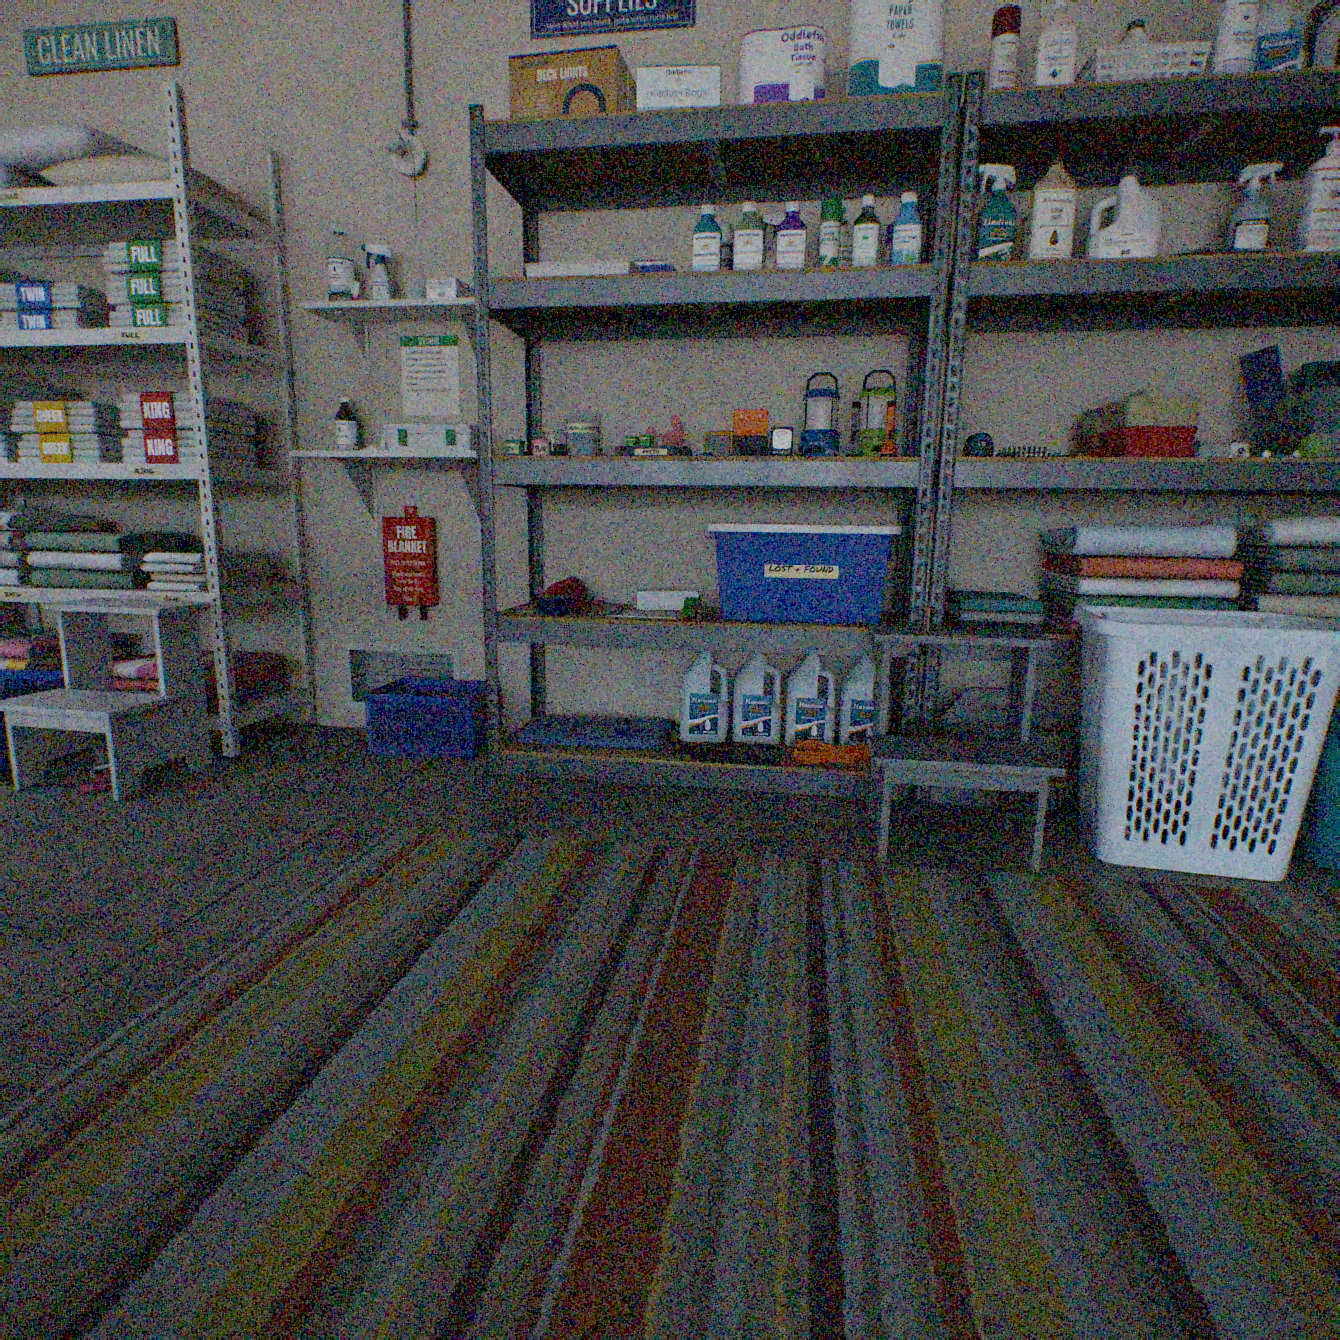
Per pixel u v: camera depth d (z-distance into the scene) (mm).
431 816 2144
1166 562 2103
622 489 2686
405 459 2611
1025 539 2545
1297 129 2117
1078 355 2430
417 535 2813
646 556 2740
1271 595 2109
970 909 1658
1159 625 1731
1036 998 1351
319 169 2680
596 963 1439
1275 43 2001
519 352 2685
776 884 1759
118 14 2692
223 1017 1271
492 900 1668
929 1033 1255
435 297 2514
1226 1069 1181
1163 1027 1278
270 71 2648
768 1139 1036
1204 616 2023
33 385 2729
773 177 2459
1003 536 2553
